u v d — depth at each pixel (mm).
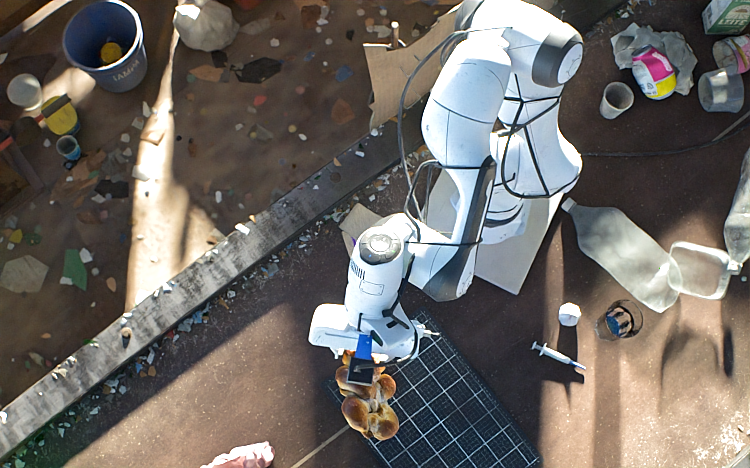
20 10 2764
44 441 1800
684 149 1893
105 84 2699
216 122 2783
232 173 2758
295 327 1837
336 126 2782
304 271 1855
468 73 1167
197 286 1813
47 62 2815
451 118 1200
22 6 2717
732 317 1846
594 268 1859
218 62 2811
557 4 1914
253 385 1819
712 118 1913
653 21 1948
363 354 1340
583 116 1910
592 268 1859
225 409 1812
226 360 1827
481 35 1206
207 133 2777
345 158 1855
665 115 1913
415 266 1325
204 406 1813
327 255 1860
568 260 1862
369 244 1268
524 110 1364
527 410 1815
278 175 2757
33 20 2838
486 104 1188
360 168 1852
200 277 1816
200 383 1819
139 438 1802
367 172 1851
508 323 1841
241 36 2828
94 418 1807
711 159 1899
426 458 1797
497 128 1904
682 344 1837
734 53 1902
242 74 2805
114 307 2694
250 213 2739
